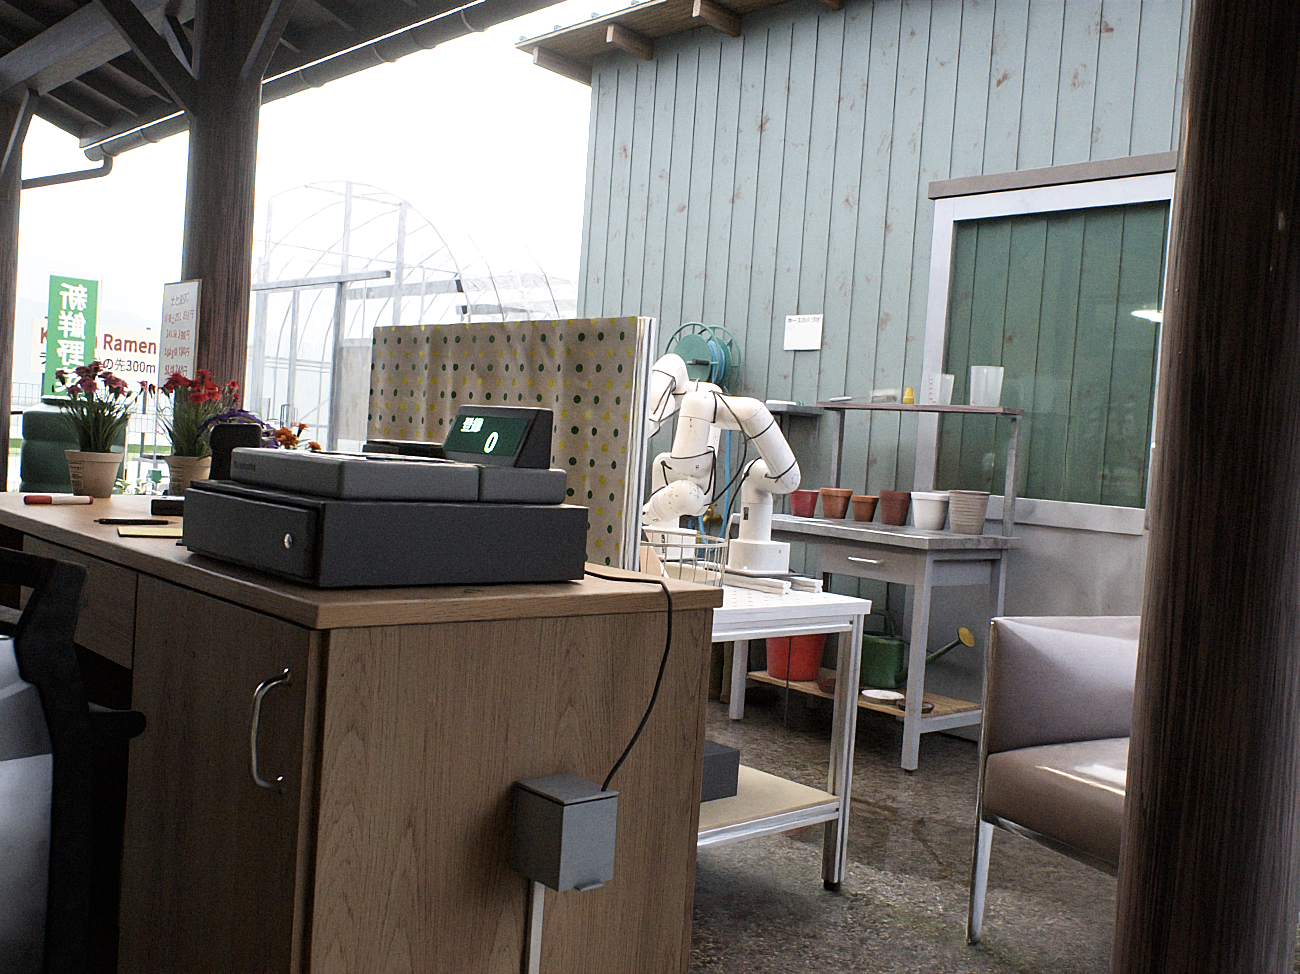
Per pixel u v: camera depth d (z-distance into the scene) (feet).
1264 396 5.569
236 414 9.121
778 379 18.547
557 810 5.159
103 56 18.129
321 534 5.018
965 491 15.369
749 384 18.979
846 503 16.526
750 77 19.129
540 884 5.470
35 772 4.739
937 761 14.693
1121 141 14.669
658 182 20.613
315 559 5.068
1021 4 15.696
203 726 5.444
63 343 39.908
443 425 9.905
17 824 4.699
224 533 5.591
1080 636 9.244
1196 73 5.830
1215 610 5.675
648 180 20.762
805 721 16.374
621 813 5.805
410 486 5.411
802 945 8.951
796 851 11.040
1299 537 5.604
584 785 5.378
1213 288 5.700
